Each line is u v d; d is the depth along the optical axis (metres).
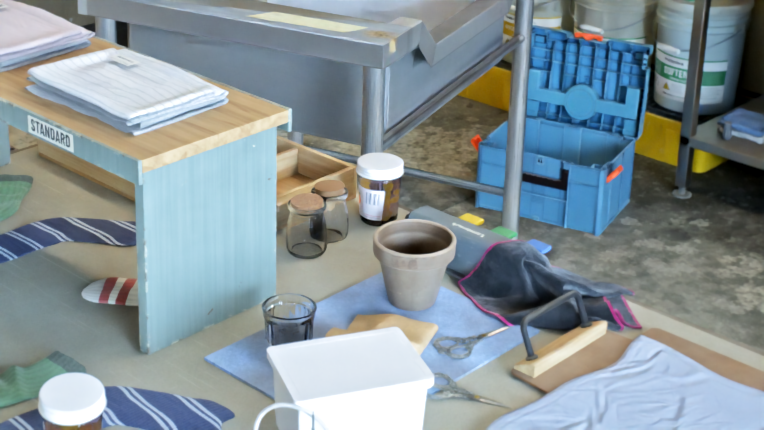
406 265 1.900
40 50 2.059
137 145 1.780
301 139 4.271
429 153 4.726
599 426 1.687
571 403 1.733
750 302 3.784
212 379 1.793
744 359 1.851
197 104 1.881
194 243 1.855
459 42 3.310
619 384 1.775
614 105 4.361
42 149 2.454
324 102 3.211
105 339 1.883
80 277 2.047
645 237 4.147
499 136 4.402
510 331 1.906
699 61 4.262
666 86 4.692
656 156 4.685
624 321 1.919
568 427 1.685
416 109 3.290
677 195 4.415
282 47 3.051
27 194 2.314
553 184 4.172
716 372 1.806
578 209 4.159
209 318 1.911
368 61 2.958
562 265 3.975
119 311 1.954
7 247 2.124
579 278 2.047
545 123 4.455
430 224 1.989
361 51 2.959
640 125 4.328
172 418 1.703
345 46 2.974
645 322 1.940
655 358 1.834
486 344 1.873
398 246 1.995
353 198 2.310
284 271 2.070
